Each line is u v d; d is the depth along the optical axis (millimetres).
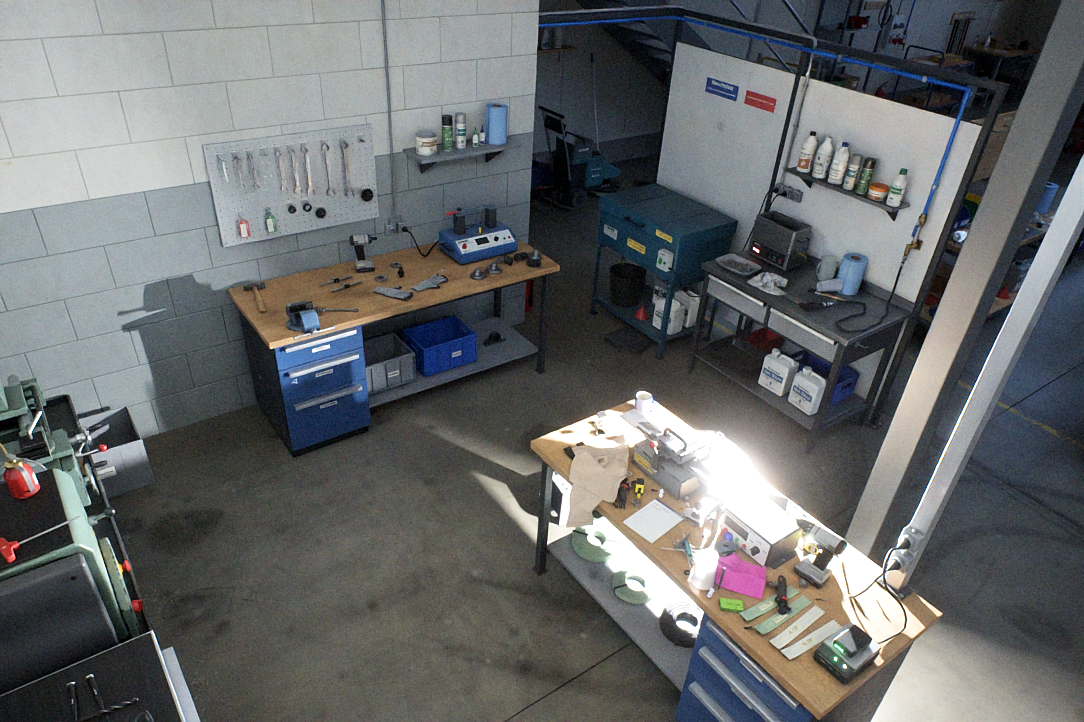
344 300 4372
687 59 5453
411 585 3772
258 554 3881
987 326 6370
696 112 5533
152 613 3550
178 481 4287
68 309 3965
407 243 4990
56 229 3749
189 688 3248
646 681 3401
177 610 3572
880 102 4394
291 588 3715
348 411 4529
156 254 4088
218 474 4353
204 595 3651
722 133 5397
